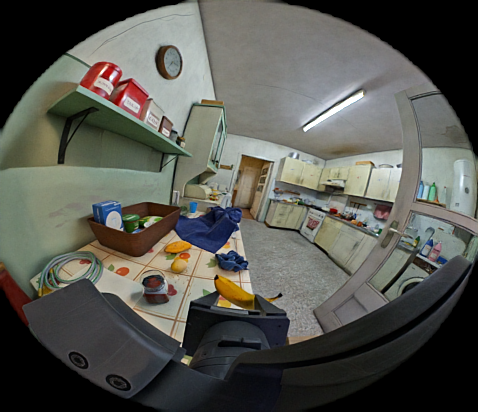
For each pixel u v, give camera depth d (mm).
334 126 1232
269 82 774
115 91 148
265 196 3104
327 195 2673
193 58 358
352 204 1888
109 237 286
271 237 2352
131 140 407
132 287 212
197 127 862
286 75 609
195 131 874
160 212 657
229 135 2597
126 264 281
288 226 2879
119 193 447
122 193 467
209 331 64
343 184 1866
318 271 1316
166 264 343
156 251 394
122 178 442
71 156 173
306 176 2647
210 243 543
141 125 263
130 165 467
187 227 666
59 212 172
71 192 210
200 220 785
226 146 2687
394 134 651
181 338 126
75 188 222
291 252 1815
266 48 308
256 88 920
